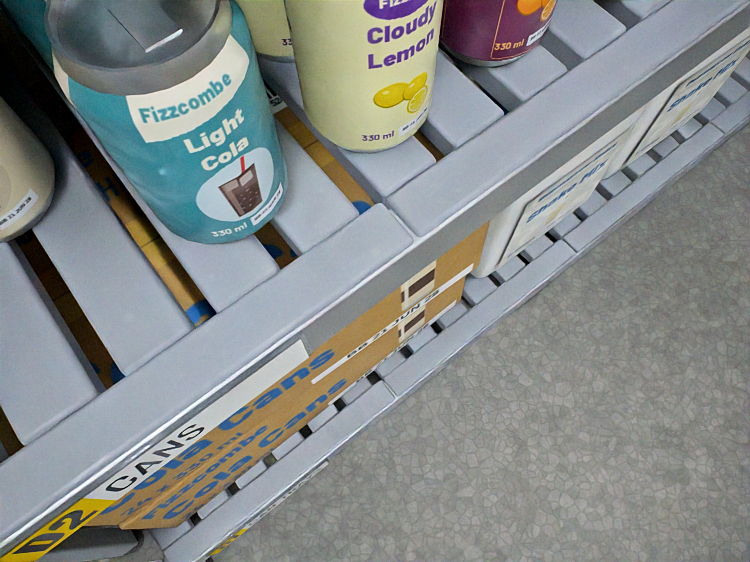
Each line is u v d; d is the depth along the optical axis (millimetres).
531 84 311
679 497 753
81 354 264
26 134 256
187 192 220
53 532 242
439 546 731
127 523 479
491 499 753
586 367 820
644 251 891
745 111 796
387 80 238
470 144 296
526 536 735
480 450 777
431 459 772
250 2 274
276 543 733
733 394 805
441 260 477
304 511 748
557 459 772
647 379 813
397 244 274
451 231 297
